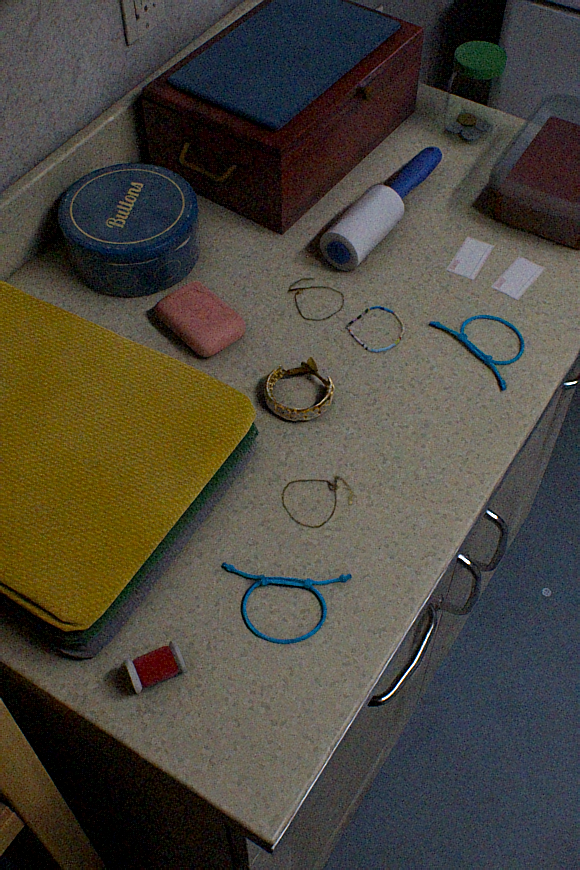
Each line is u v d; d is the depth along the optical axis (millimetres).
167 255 1038
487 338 1031
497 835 1585
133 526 814
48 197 1081
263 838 727
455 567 1228
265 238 1126
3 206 1026
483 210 1156
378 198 1090
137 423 879
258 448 944
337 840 1464
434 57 1945
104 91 1115
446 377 999
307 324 1044
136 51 1133
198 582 856
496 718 1703
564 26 1627
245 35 1150
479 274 1090
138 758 774
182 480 842
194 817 859
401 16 1723
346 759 1148
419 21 1802
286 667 808
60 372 916
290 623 832
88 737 875
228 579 857
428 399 981
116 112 1124
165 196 1067
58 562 793
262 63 1115
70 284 1080
